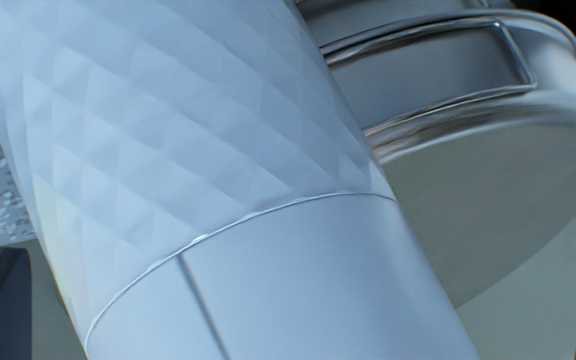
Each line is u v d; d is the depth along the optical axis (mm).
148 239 246
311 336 235
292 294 238
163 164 249
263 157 249
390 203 261
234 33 262
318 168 252
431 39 335
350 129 266
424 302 248
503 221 392
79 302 258
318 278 240
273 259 241
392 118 320
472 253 405
